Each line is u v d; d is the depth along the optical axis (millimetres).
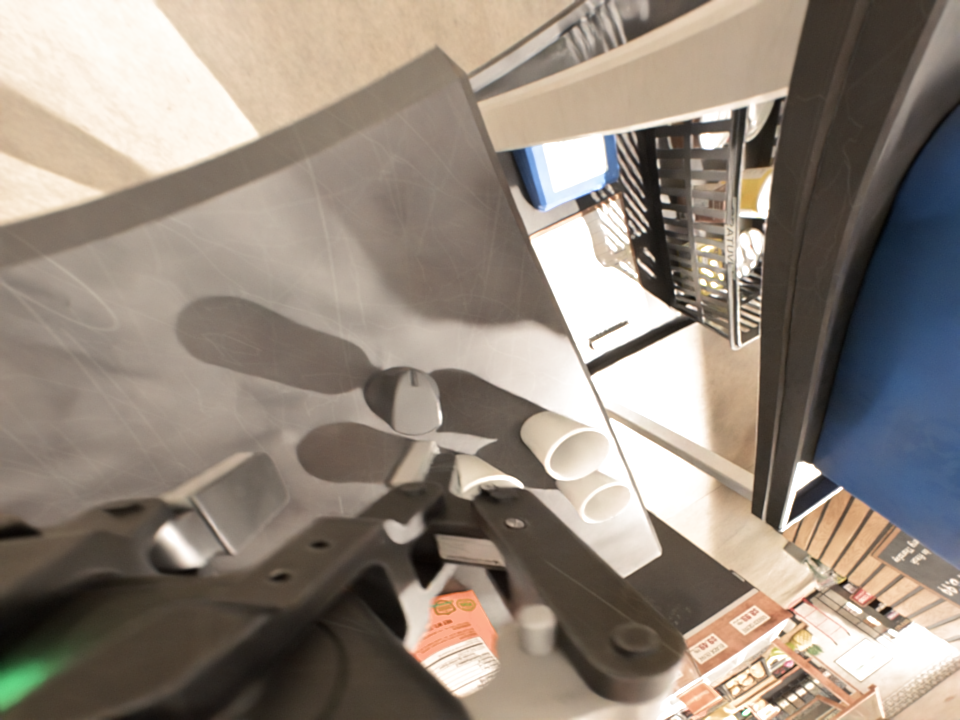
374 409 219
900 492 419
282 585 50
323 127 157
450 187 182
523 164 570
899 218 255
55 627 50
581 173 586
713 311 800
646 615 53
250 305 178
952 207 235
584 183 598
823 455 493
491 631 407
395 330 218
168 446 202
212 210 155
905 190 246
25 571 53
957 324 266
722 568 1466
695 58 233
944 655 6815
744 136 509
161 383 182
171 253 157
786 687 7245
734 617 1340
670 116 260
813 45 188
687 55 235
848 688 6944
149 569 71
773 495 523
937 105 224
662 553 1571
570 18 507
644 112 271
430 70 162
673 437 702
